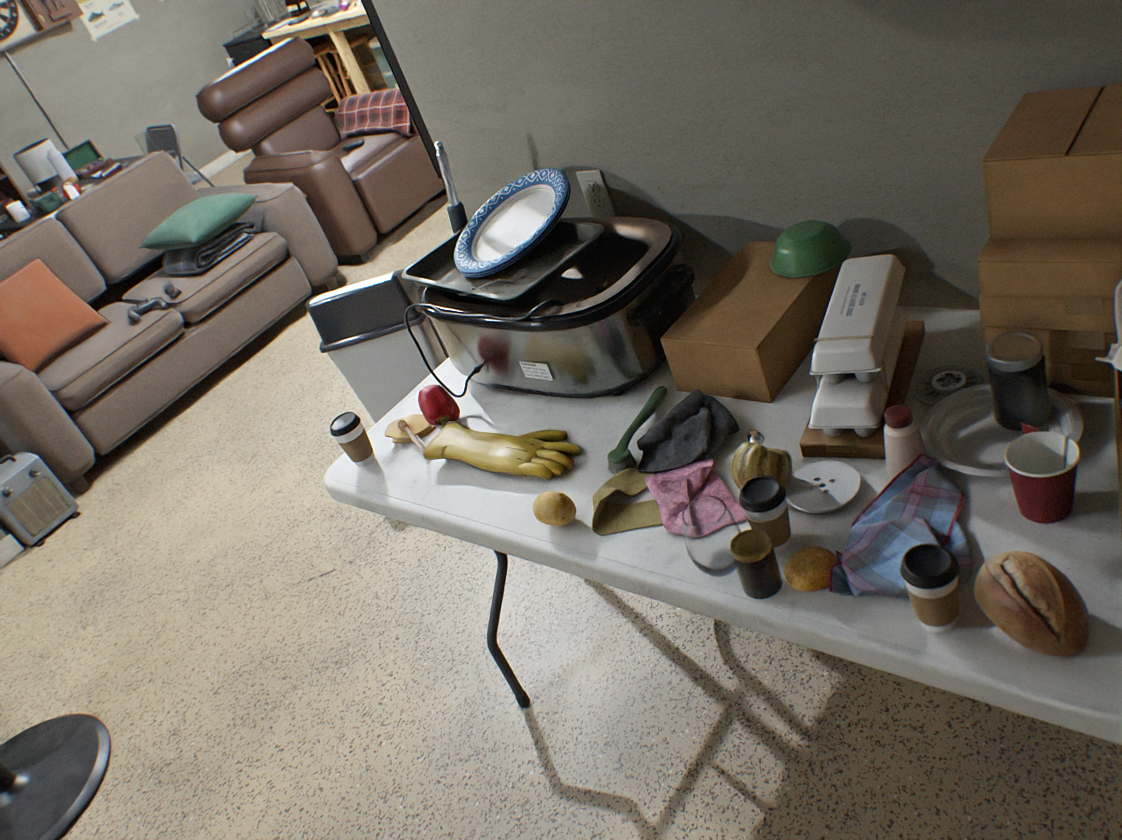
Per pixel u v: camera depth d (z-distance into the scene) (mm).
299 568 3074
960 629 1179
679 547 1463
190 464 3923
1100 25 1375
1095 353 1366
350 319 3087
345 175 4851
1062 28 1405
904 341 1635
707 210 1995
